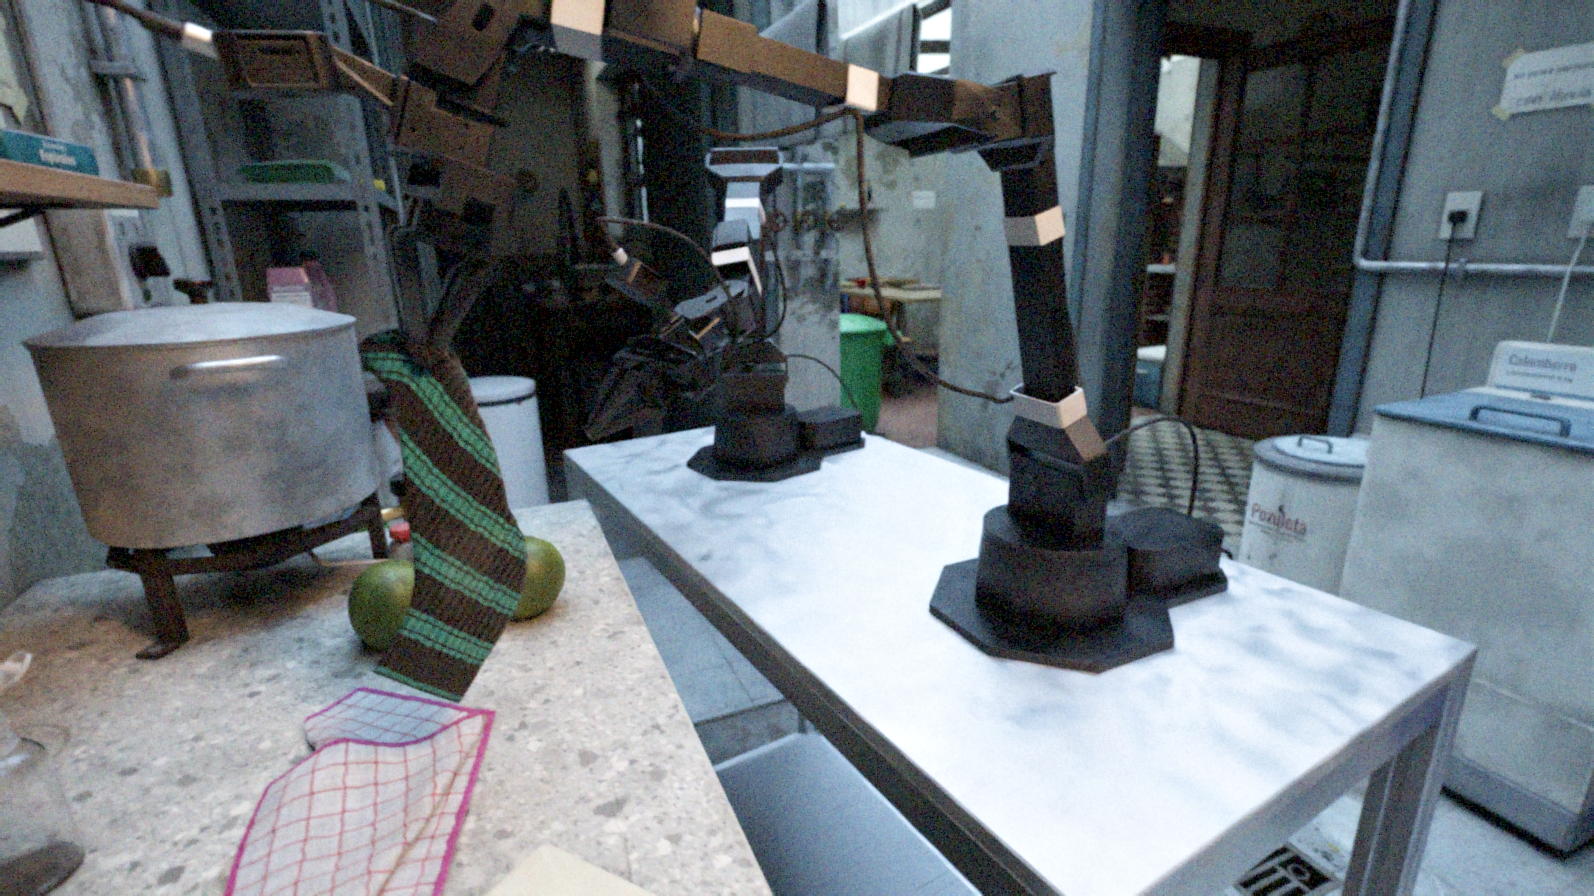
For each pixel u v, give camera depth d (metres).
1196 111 4.484
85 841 0.441
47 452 0.852
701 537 0.860
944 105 0.471
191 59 1.532
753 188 0.939
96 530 0.629
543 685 0.587
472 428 0.461
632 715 0.548
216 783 0.487
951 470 1.085
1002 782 0.467
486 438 0.470
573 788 0.476
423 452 0.439
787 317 2.640
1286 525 1.991
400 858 0.415
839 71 0.467
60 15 1.021
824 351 2.732
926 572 0.759
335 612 0.711
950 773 0.475
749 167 0.960
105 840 0.441
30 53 0.901
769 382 1.099
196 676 0.609
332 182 1.541
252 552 0.656
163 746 0.524
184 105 1.376
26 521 0.797
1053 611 0.619
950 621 0.650
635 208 5.430
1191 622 0.652
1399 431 1.589
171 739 0.531
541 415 5.334
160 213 1.265
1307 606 0.676
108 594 0.758
